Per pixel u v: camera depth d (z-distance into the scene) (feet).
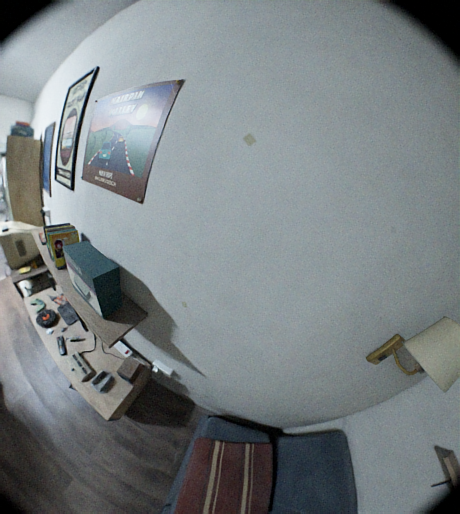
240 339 1.245
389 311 0.667
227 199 0.799
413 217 0.407
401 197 0.409
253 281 0.964
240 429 1.979
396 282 0.587
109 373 1.787
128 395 1.736
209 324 1.289
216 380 1.835
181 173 0.809
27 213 1.742
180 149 0.737
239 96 0.490
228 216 0.841
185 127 0.659
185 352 1.709
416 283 0.510
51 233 1.035
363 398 1.121
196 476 0.951
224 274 1.016
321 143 0.492
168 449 1.713
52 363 1.809
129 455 1.245
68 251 0.938
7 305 1.611
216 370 1.672
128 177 0.930
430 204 0.311
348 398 1.202
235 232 0.869
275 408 1.828
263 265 0.896
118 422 1.765
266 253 0.859
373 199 0.499
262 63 0.334
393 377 0.825
